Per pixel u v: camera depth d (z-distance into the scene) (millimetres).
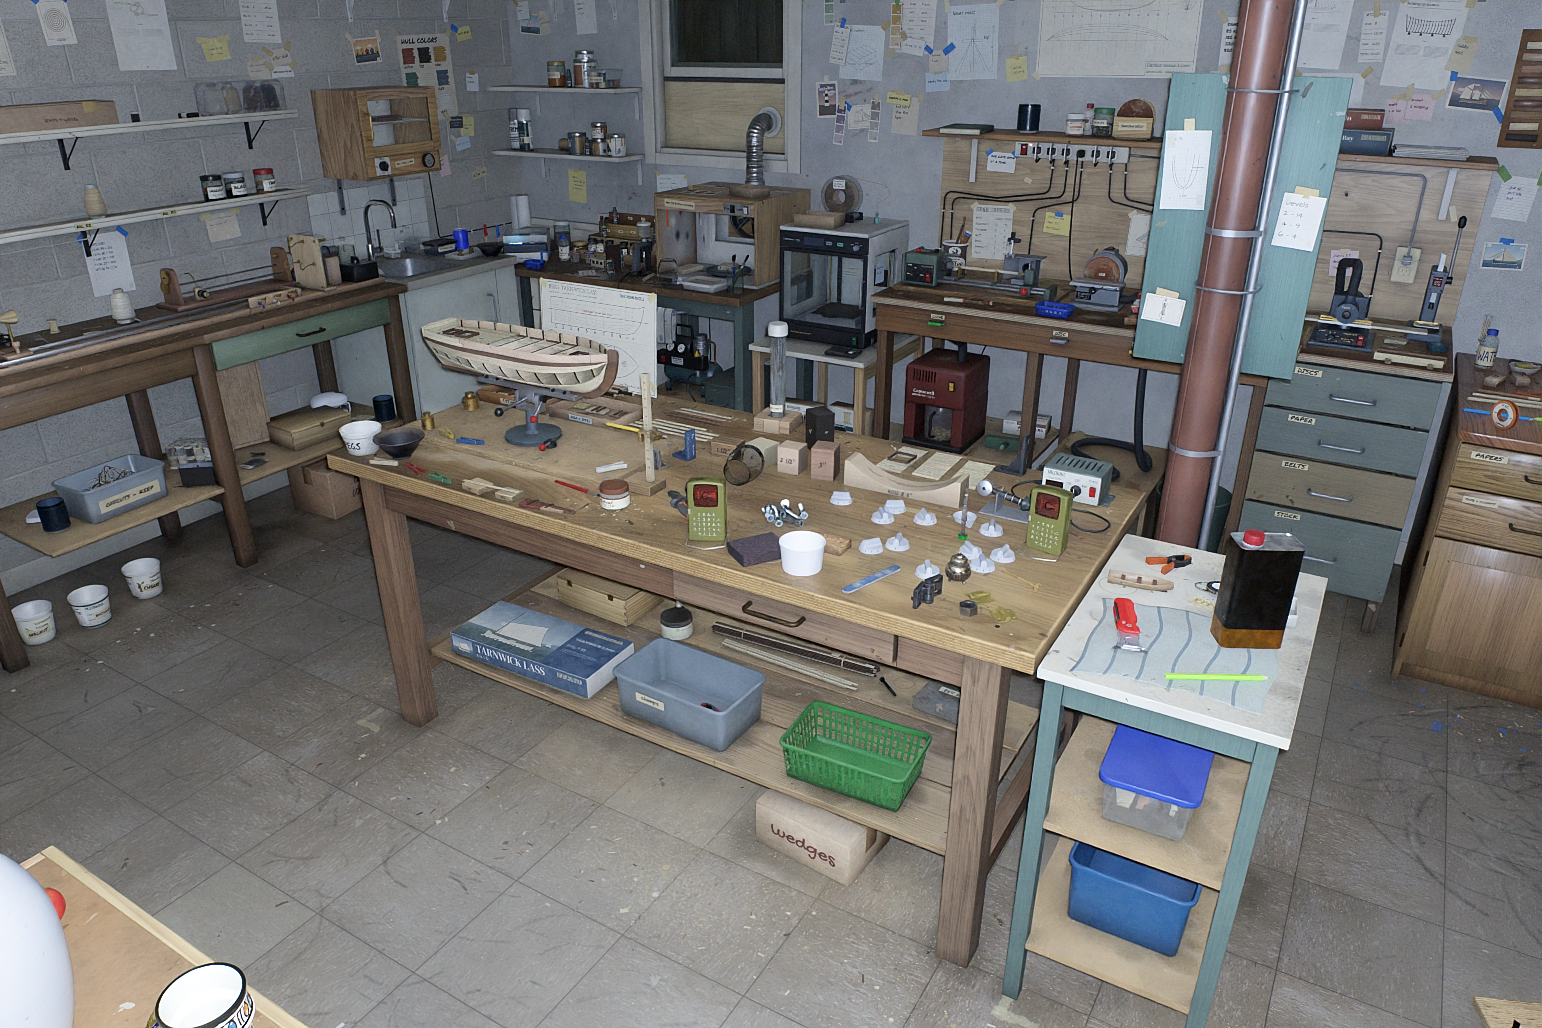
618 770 2715
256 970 2121
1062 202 3894
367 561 3793
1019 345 3562
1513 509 2735
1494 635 2869
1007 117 3911
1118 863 2179
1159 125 3650
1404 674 3094
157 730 2863
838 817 2375
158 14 3566
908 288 3819
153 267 3758
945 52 3936
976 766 1925
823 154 4352
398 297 4070
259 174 3922
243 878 2357
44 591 3586
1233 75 1881
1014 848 2449
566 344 2573
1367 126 3160
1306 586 1989
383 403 4168
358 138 4086
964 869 2032
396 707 2968
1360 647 3243
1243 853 1678
